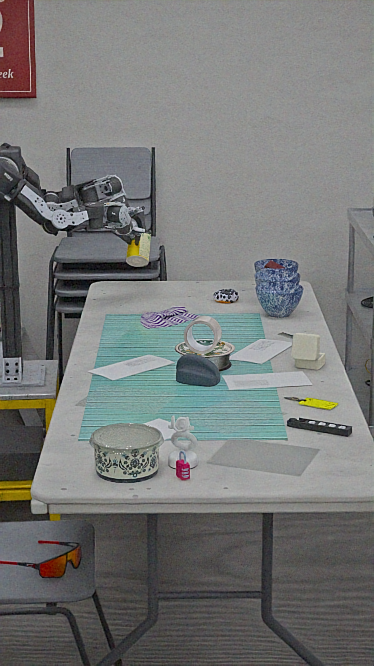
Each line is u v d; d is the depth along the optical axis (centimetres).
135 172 499.3
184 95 500.1
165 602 361.6
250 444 281.2
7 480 410.1
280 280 391.7
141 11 490.6
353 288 504.5
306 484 259.2
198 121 503.1
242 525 411.6
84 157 499.1
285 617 352.9
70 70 497.1
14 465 408.8
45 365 421.8
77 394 314.8
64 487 258.3
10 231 396.8
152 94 500.0
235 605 359.7
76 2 489.5
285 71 497.5
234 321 378.6
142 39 493.7
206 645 338.4
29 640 341.3
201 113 502.2
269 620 283.6
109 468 260.0
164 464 270.1
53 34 493.1
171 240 517.2
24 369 417.7
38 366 420.8
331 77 498.2
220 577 376.4
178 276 521.7
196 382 320.0
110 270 470.0
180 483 260.0
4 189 375.8
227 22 491.9
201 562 386.0
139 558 388.8
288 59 496.1
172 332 367.5
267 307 380.5
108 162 499.1
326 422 289.7
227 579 375.1
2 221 394.8
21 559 290.2
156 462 263.4
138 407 304.8
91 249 475.3
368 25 492.4
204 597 282.3
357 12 490.9
